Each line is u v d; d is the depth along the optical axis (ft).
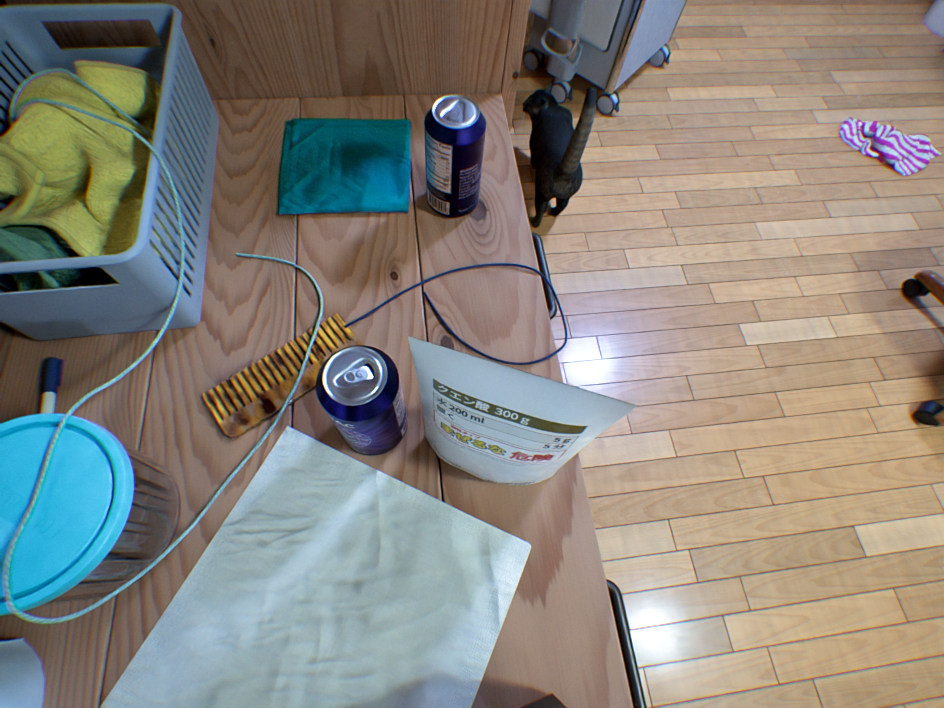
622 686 1.257
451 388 0.992
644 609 3.785
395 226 1.815
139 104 1.528
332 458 1.443
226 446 1.439
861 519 4.195
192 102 1.749
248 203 1.812
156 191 1.348
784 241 5.429
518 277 1.758
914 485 4.354
